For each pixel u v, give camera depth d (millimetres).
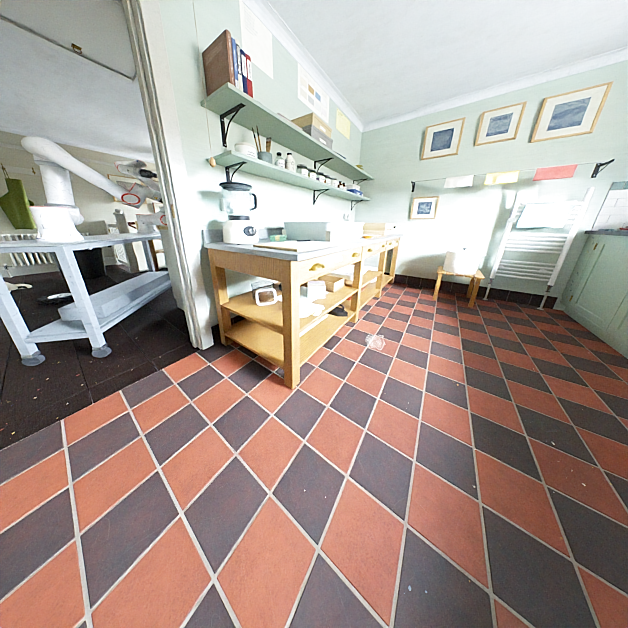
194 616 344
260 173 1118
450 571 391
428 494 503
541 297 1667
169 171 803
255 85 1047
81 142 2664
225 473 541
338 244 929
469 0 941
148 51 683
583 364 986
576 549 420
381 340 1174
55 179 965
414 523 454
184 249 899
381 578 383
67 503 480
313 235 1087
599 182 1372
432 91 1581
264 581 378
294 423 679
